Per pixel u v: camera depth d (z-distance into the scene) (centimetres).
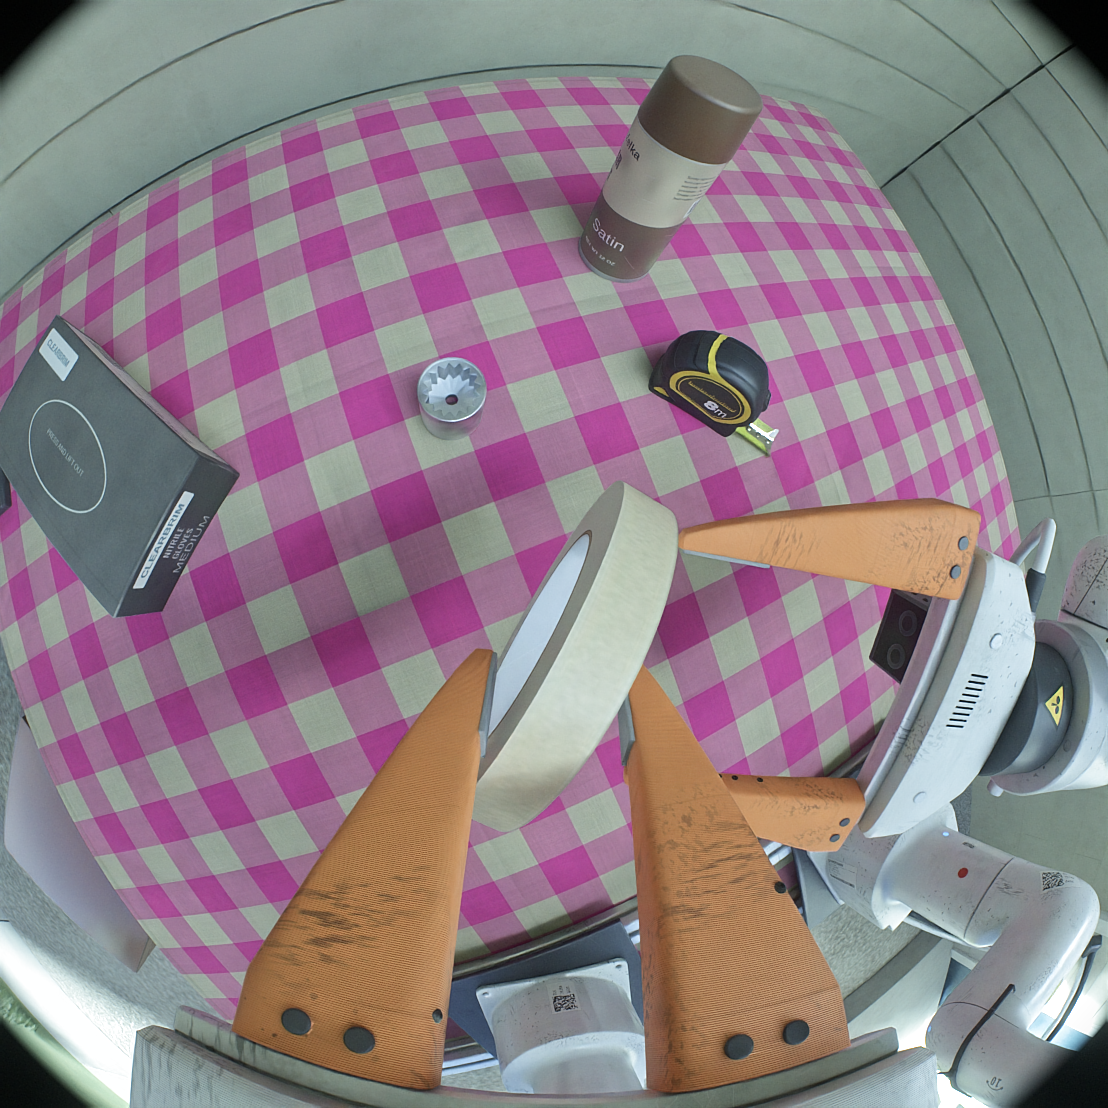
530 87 36.0
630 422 36.0
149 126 23.0
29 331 24.3
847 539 12.2
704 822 7.6
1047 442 78.5
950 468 44.6
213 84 23.5
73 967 66.0
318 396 31.4
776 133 42.8
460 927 31.5
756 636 37.5
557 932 32.7
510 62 38.6
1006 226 61.6
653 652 35.6
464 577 33.1
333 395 31.6
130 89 16.9
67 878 45.4
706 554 13.4
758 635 37.5
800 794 14.8
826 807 14.3
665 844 7.2
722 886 6.3
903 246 46.2
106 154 22.0
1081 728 9.1
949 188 70.7
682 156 21.2
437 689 32.3
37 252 25.0
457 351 33.6
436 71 36.6
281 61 25.6
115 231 26.7
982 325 85.1
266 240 30.5
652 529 11.7
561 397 35.0
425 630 32.4
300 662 30.4
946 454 44.5
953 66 33.7
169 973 81.1
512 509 33.9
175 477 23.2
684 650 36.1
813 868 34.4
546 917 32.9
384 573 32.0
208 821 27.8
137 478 22.6
